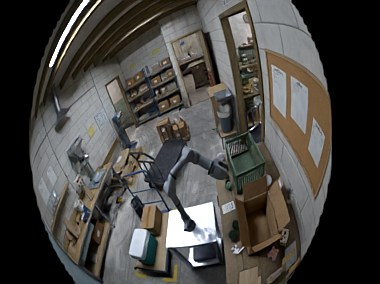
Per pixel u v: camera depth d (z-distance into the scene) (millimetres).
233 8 1036
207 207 1143
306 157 507
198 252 1383
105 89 3949
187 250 1671
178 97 5277
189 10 3444
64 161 1958
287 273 301
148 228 1732
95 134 3222
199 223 1063
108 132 3831
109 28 1987
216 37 2419
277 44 593
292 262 338
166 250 1611
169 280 1387
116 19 1865
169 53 4175
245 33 3589
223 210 1064
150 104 5912
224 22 1660
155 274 1503
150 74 4826
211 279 1226
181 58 8963
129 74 5281
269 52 732
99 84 3642
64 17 432
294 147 676
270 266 513
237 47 3884
